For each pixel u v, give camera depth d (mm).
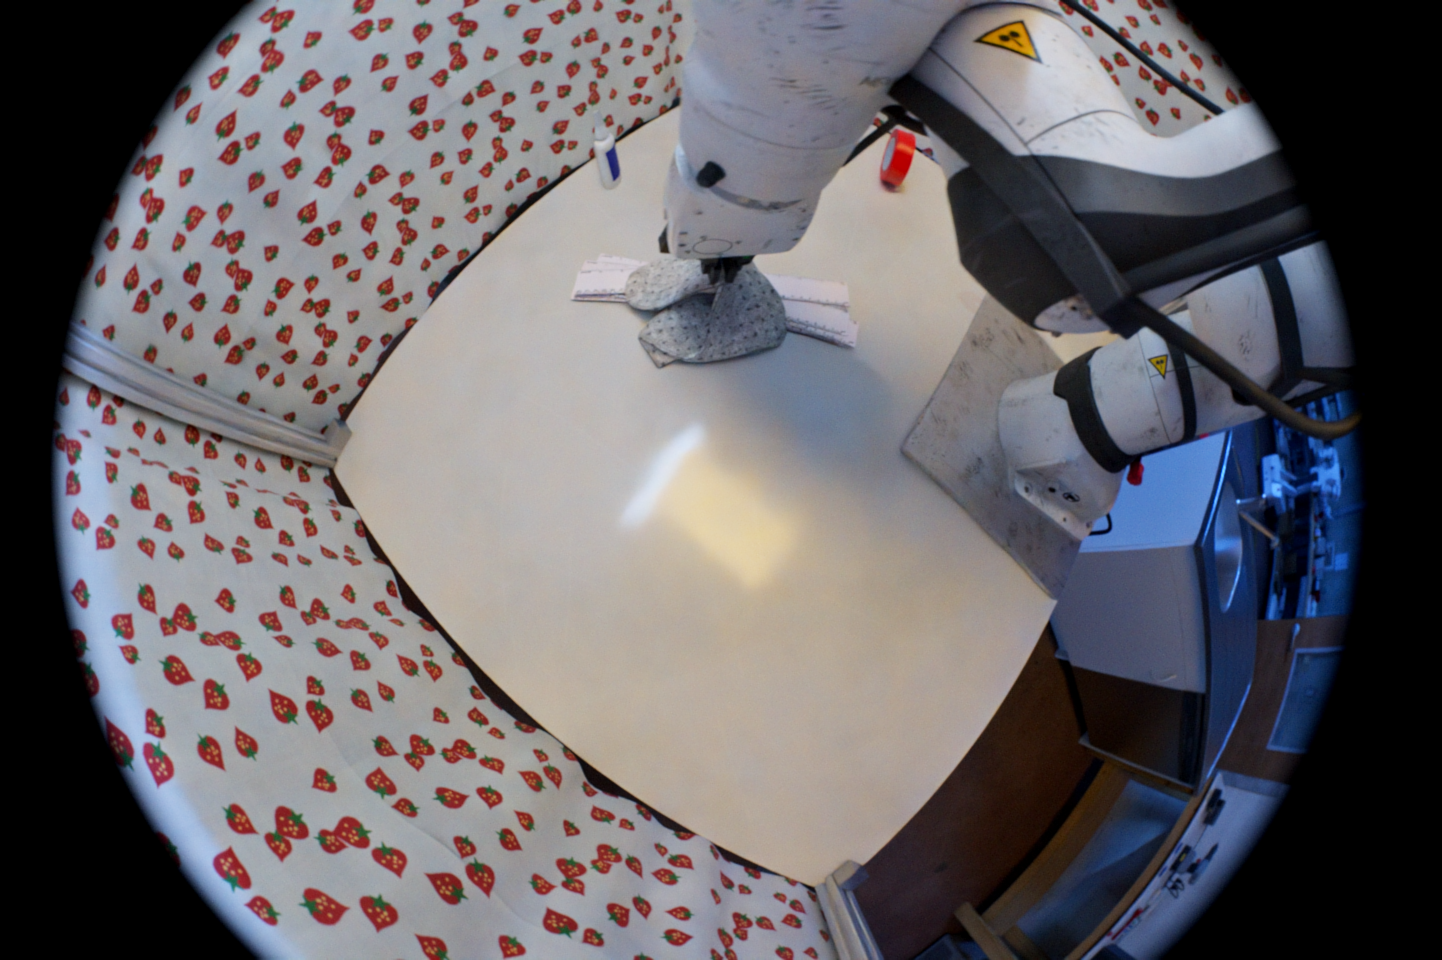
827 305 418
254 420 240
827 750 349
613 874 218
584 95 367
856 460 400
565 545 382
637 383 411
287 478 305
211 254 115
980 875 994
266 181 128
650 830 308
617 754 346
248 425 233
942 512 392
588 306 426
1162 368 173
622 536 385
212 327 157
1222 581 485
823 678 363
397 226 318
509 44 232
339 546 323
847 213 457
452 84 229
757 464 398
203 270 114
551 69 299
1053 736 1128
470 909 112
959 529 389
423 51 167
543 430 401
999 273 100
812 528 388
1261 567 1210
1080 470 301
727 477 395
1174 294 59
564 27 251
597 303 427
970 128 77
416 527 382
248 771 69
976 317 421
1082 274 67
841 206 459
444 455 396
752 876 306
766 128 117
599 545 383
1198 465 595
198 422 162
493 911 123
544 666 361
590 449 398
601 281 417
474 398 407
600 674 361
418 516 384
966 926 801
